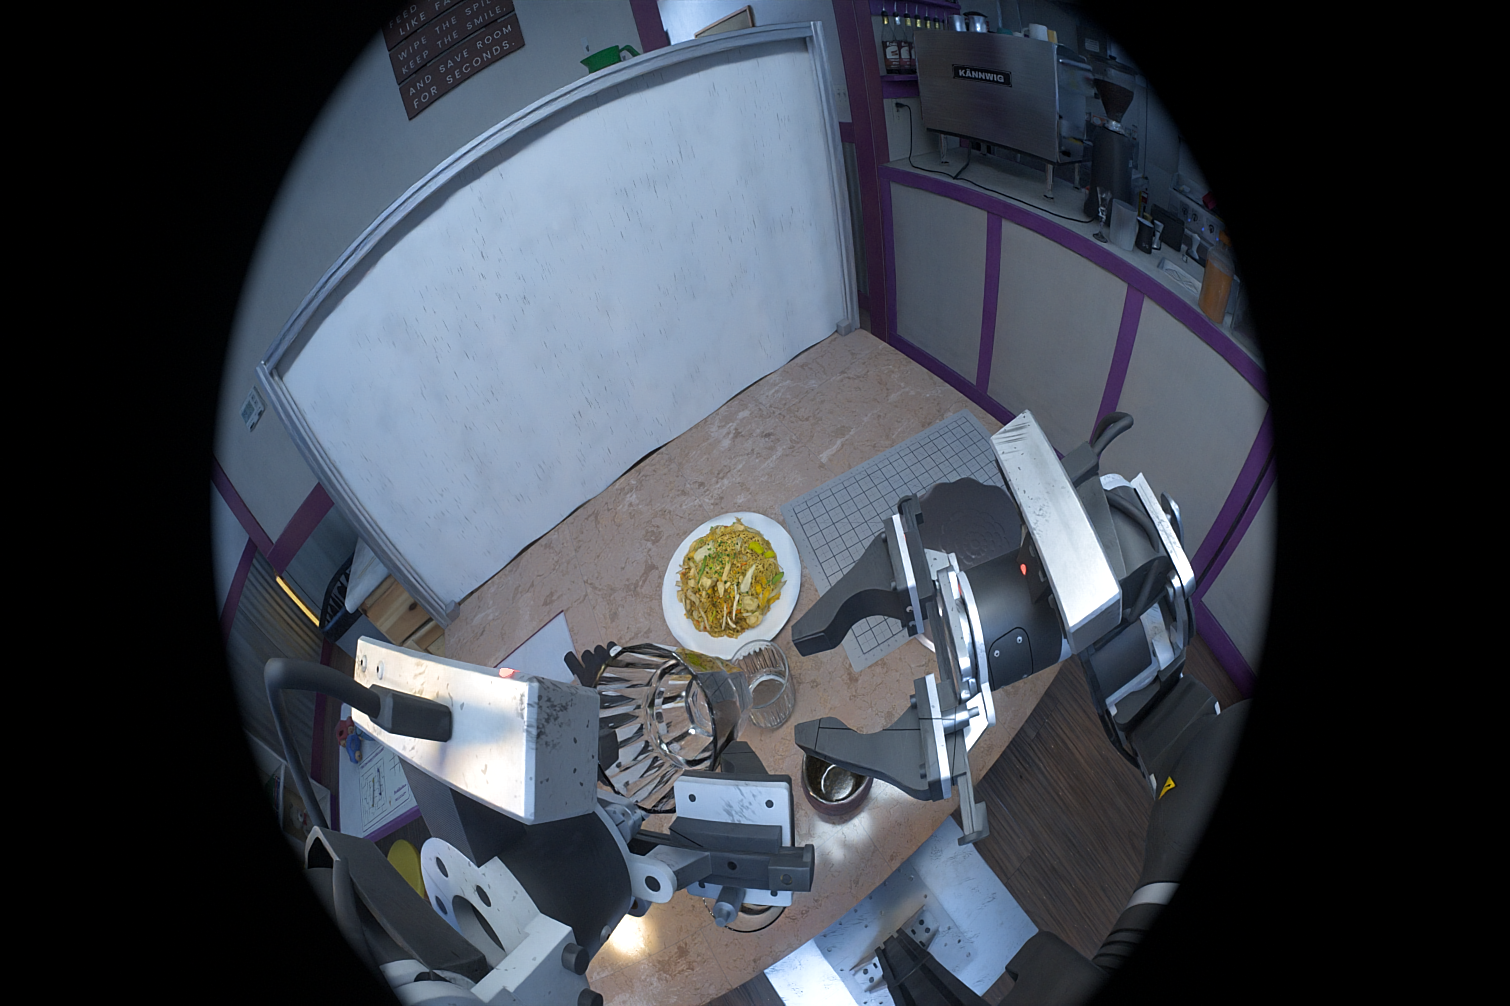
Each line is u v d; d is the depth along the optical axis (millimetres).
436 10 536
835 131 738
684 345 864
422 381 595
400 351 544
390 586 857
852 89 1486
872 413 861
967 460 728
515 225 571
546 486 845
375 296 470
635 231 690
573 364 759
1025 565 168
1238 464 628
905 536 237
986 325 1583
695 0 2116
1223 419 656
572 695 80
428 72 650
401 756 73
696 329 862
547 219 598
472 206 507
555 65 888
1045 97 873
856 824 452
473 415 681
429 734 64
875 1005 464
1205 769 85
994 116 1122
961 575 193
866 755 177
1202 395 721
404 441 613
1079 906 660
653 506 857
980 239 1397
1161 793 109
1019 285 1331
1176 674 174
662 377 873
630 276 729
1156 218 873
